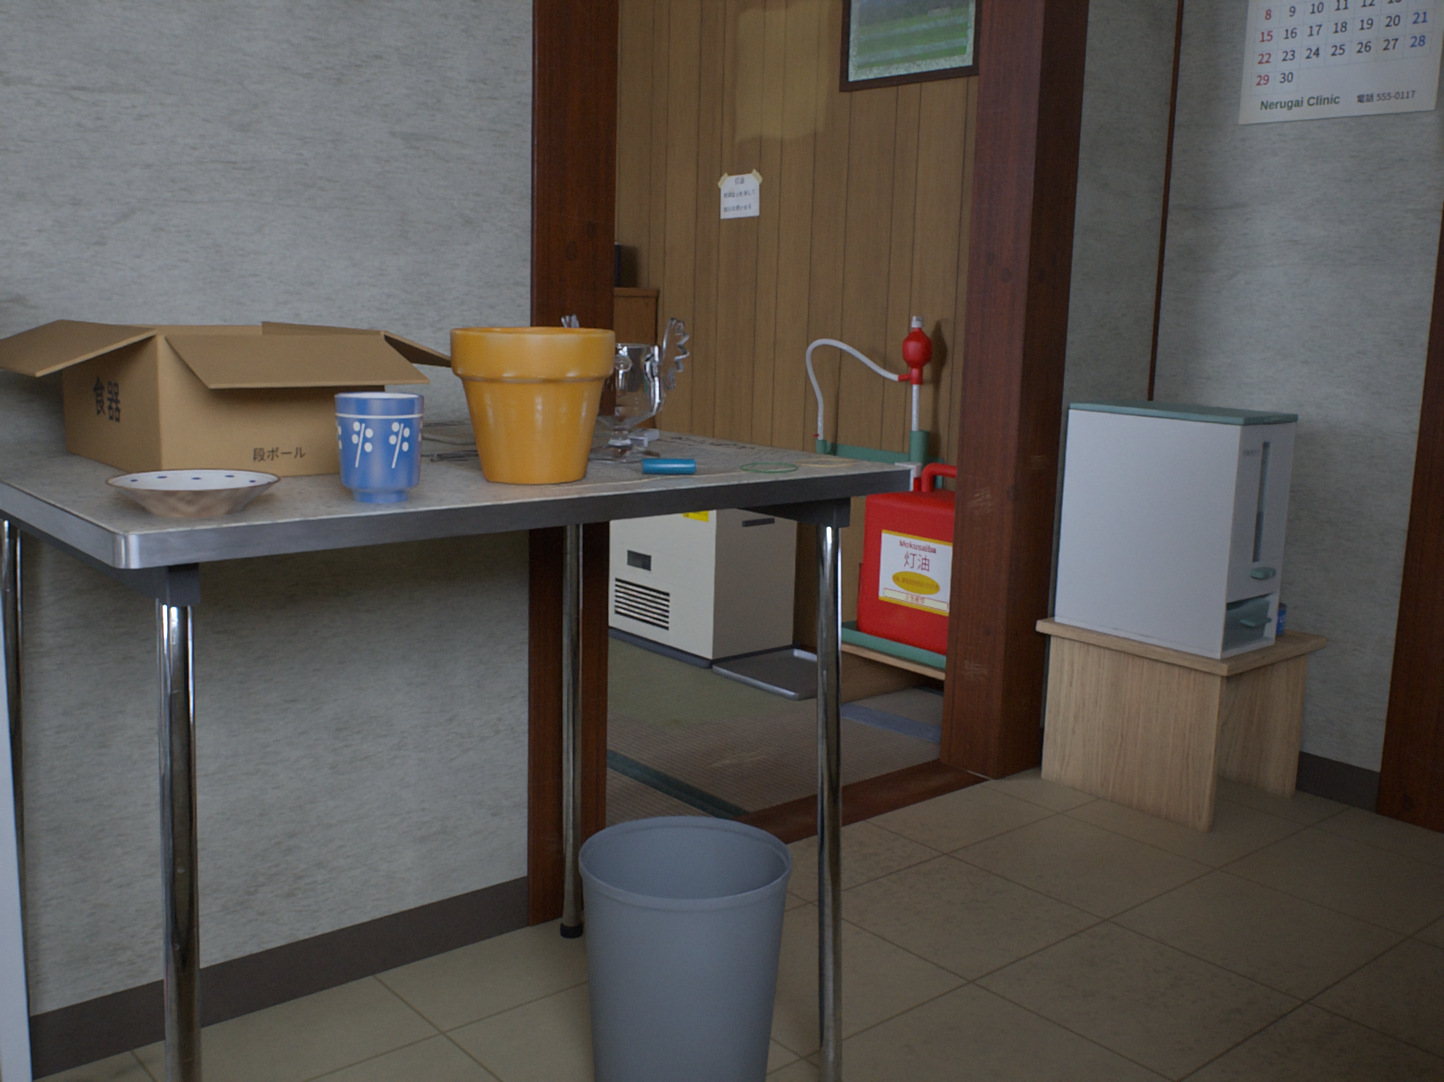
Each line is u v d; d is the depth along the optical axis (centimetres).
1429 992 180.1
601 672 193.1
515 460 118.1
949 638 261.9
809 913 198.8
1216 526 226.8
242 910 164.4
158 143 145.6
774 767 260.6
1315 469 248.2
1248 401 256.8
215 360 109.4
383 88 160.9
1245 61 250.5
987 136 245.0
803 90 337.2
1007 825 234.6
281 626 162.5
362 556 167.9
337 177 158.9
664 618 341.7
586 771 194.0
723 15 356.6
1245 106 251.2
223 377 106.9
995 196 244.9
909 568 289.5
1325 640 246.8
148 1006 158.4
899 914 199.3
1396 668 239.4
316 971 171.8
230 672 159.2
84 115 140.6
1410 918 202.3
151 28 143.5
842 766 262.2
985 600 254.5
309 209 157.3
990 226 246.3
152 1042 159.3
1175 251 265.4
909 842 226.1
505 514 109.2
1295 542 252.2
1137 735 241.6
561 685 189.0
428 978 176.7
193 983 102.9
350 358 117.0
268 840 165.3
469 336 115.5
